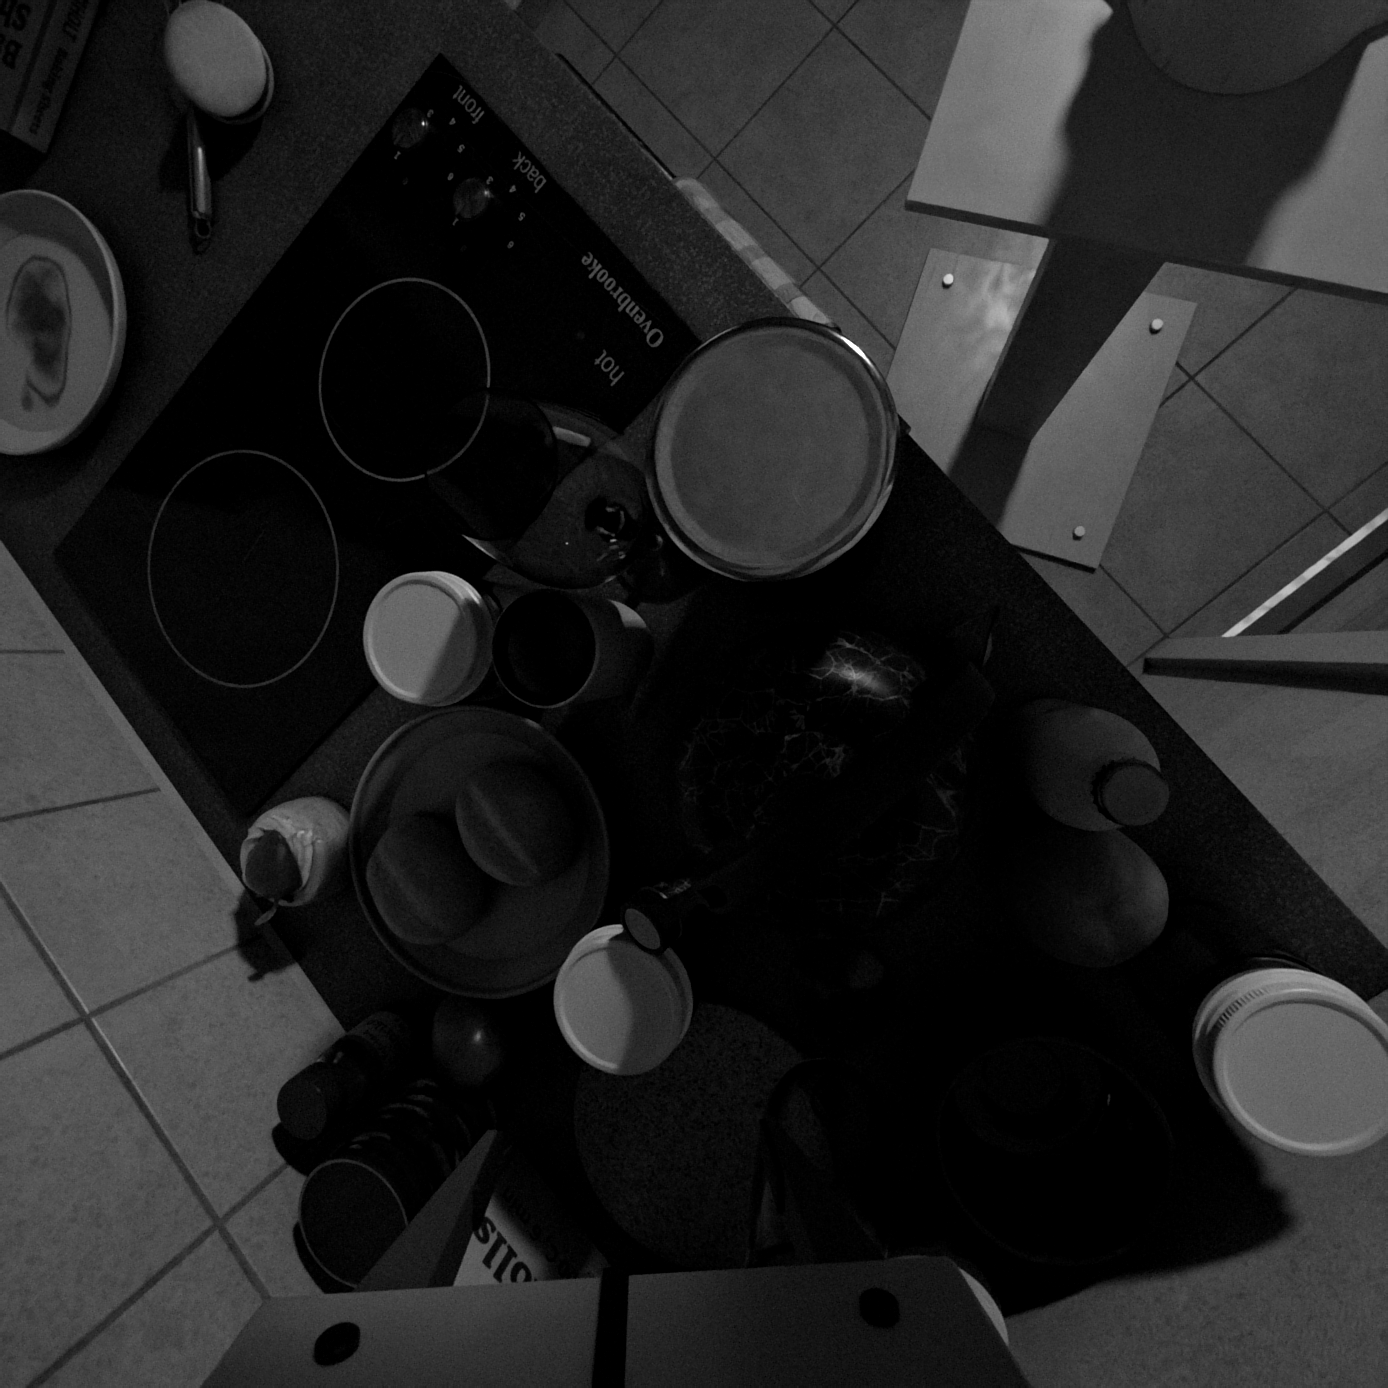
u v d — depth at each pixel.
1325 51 0.441
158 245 0.584
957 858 0.364
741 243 0.642
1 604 0.603
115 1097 0.436
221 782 0.585
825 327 0.279
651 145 1.405
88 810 0.542
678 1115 0.499
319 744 0.568
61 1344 0.353
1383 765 0.571
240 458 0.567
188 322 0.580
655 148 1.403
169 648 0.592
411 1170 0.438
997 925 0.453
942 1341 0.105
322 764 0.568
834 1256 0.161
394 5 0.525
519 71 0.504
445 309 0.519
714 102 1.372
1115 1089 0.423
